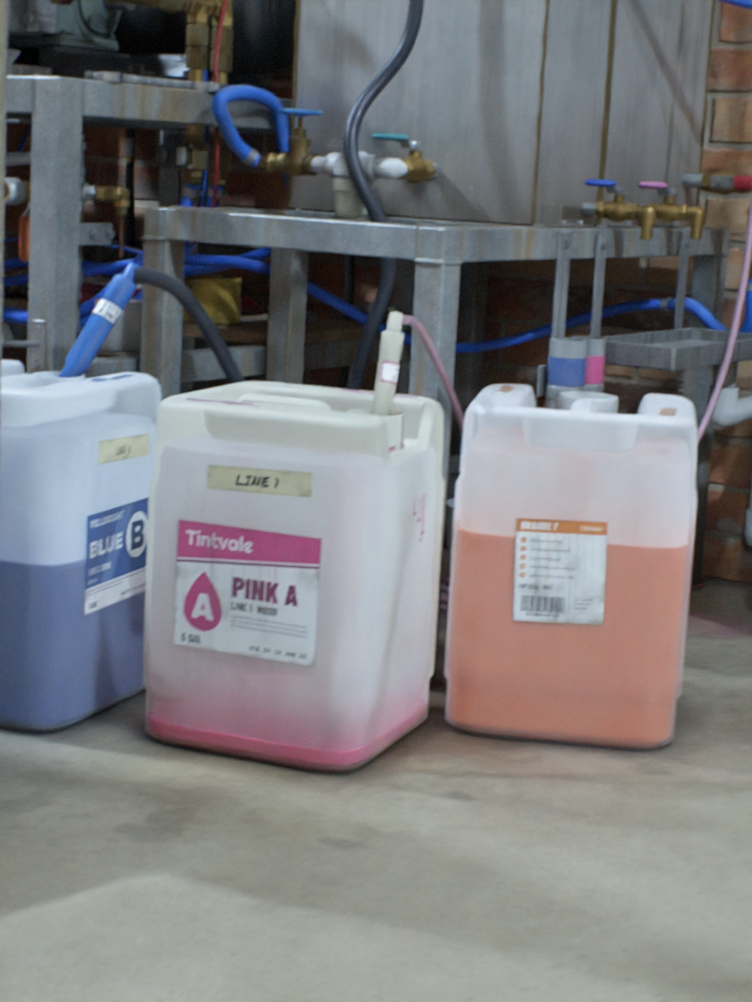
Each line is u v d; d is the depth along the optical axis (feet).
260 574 6.524
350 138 8.178
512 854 5.910
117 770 6.514
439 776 6.629
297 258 8.968
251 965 5.000
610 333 10.279
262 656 6.565
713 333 9.285
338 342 9.647
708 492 10.066
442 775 6.642
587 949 5.216
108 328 7.444
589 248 8.401
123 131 12.013
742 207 9.780
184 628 6.665
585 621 6.941
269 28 9.104
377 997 4.847
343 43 8.689
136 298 9.357
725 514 10.026
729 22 9.706
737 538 10.004
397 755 6.840
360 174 8.172
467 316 10.424
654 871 5.828
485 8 8.262
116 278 7.466
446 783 6.558
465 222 8.399
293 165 8.437
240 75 9.573
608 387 10.323
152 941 5.119
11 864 5.614
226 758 6.705
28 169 12.499
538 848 5.974
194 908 5.357
